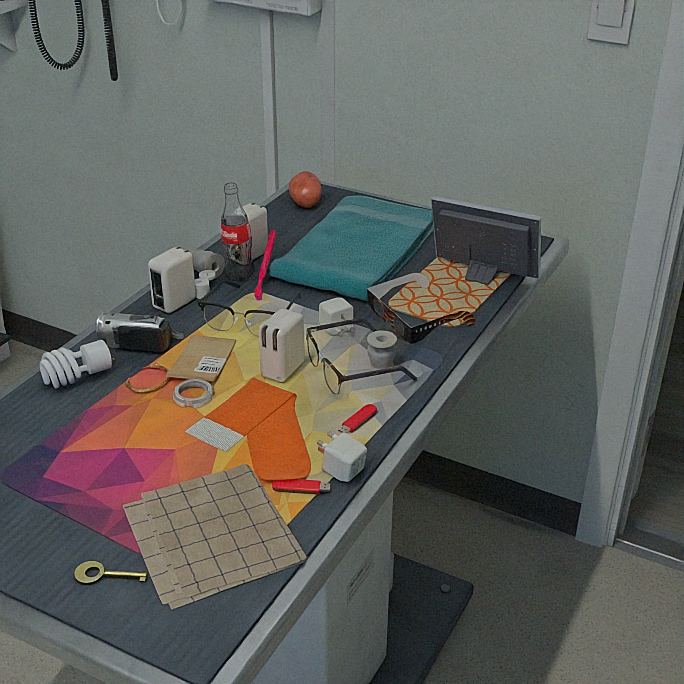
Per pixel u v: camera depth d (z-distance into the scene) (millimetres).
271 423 1433
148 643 1114
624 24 1771
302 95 2171
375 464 1366
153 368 1548
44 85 2520
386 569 1884
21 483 1329
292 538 1243
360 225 1900
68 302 2892
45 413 1456
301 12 2011
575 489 2344
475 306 1698
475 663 2099
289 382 1519
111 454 1379
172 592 1173
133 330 1560
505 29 1886
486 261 1782
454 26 1931
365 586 1800
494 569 2318
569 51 1849
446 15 1928
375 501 1322
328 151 2208
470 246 1768
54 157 2628
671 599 2246
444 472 2513
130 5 2272
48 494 1312
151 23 2269
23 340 3080
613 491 2282
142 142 2457
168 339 1585
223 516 1273
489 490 2471
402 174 2149
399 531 2419
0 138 2691
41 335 3026
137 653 1103
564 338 2156
